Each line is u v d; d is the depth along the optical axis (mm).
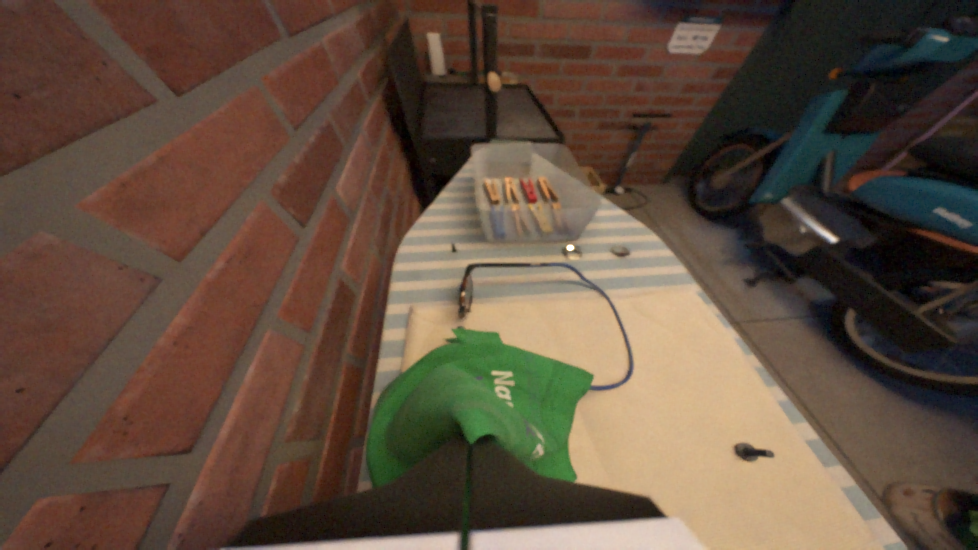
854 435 959
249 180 238
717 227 1728
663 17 1176
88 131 139
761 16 1209
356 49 541
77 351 126
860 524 175
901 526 794
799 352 1166
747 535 170
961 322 873
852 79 1599
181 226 178
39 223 120
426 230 351
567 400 185
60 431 119
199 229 189
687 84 1432
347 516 51
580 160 1789
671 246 1587
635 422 210
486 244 338
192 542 162
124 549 134
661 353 249
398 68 658
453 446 88
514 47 1214
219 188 208
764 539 169
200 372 177
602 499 57
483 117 900
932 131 1725
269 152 266
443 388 140
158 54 175
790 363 1130
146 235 158
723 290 1380
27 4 123
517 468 72
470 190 417
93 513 125
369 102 590
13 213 114
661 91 1451
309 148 332
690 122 1629
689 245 1600
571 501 56
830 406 1021
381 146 636
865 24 1365
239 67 243
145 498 144
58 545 114
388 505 54
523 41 1200
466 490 104
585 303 281
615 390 225
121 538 133
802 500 181
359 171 482
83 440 126
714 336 262
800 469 193
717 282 1414
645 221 1737
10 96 116
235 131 229
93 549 124
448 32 1144
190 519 163
